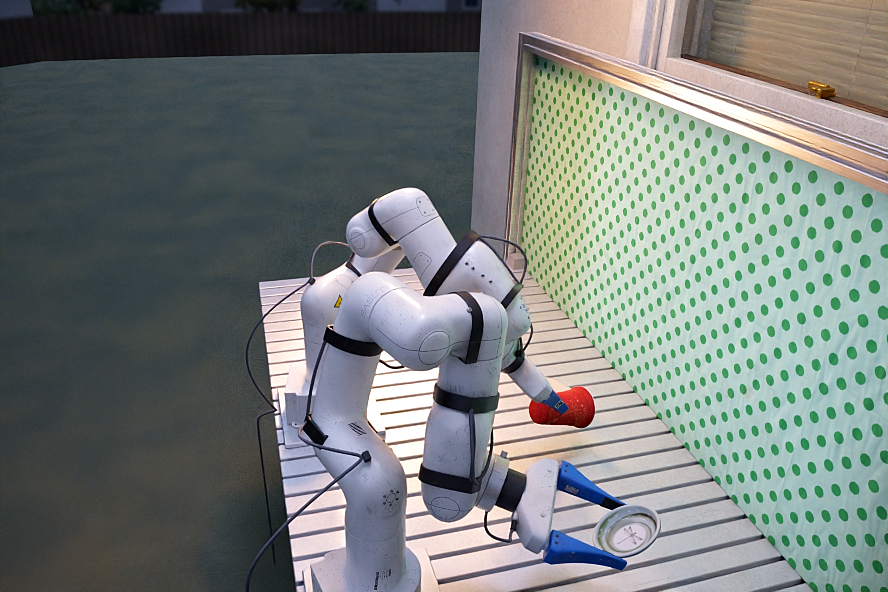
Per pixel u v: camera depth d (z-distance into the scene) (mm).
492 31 2434
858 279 919
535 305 1866
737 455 1203
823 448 1008
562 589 1048
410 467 1284
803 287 1017
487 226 2698
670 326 1365
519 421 1416
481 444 862
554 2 1942
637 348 1494
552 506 936
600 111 1542
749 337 1144
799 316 1031
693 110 1161
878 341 898
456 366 863
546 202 1873
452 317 809
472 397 852
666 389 1401
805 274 1011
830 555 1012
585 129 1618
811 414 1025
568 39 1884
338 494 1216
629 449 1345
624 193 1481
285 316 1775
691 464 1319
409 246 1099
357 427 912
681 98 1204
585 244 1679
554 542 892
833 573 1009
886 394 893
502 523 1166
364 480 846
